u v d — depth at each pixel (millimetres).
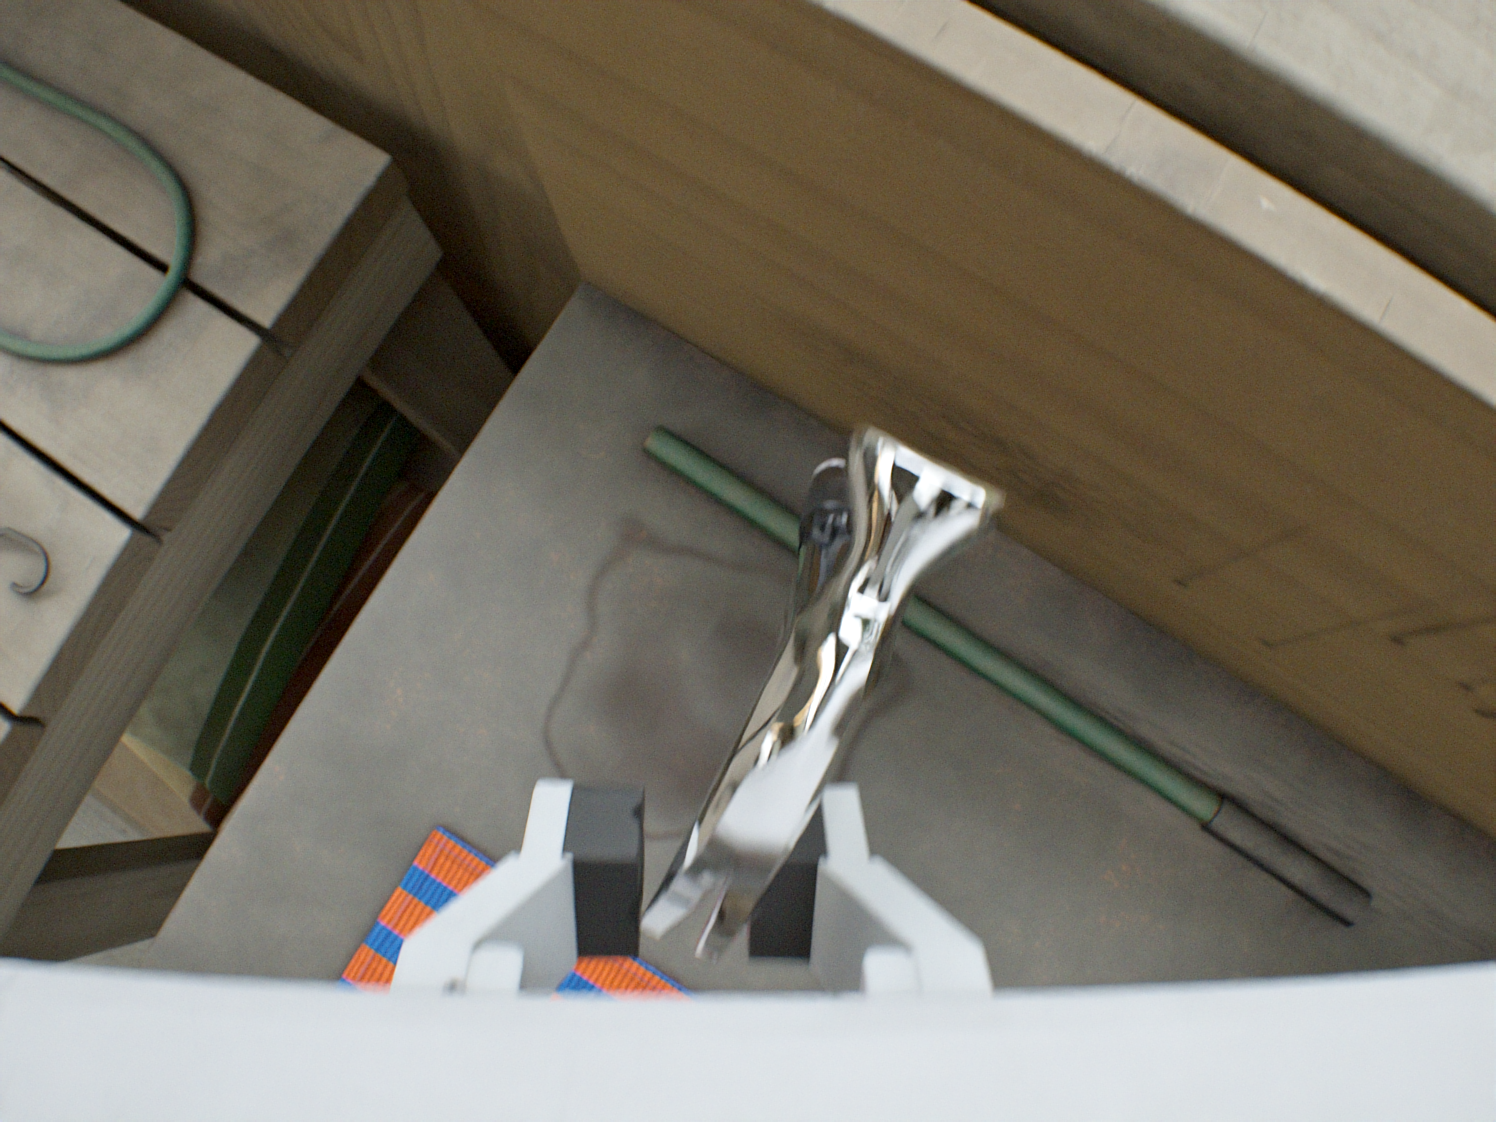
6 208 646
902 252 379
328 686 602
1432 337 263
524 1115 104
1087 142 271
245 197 644
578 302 633
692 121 378
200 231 642
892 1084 109
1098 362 368
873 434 121
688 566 610
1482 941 577
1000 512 121
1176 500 432
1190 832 588
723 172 401
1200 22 266
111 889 909
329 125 651
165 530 647
